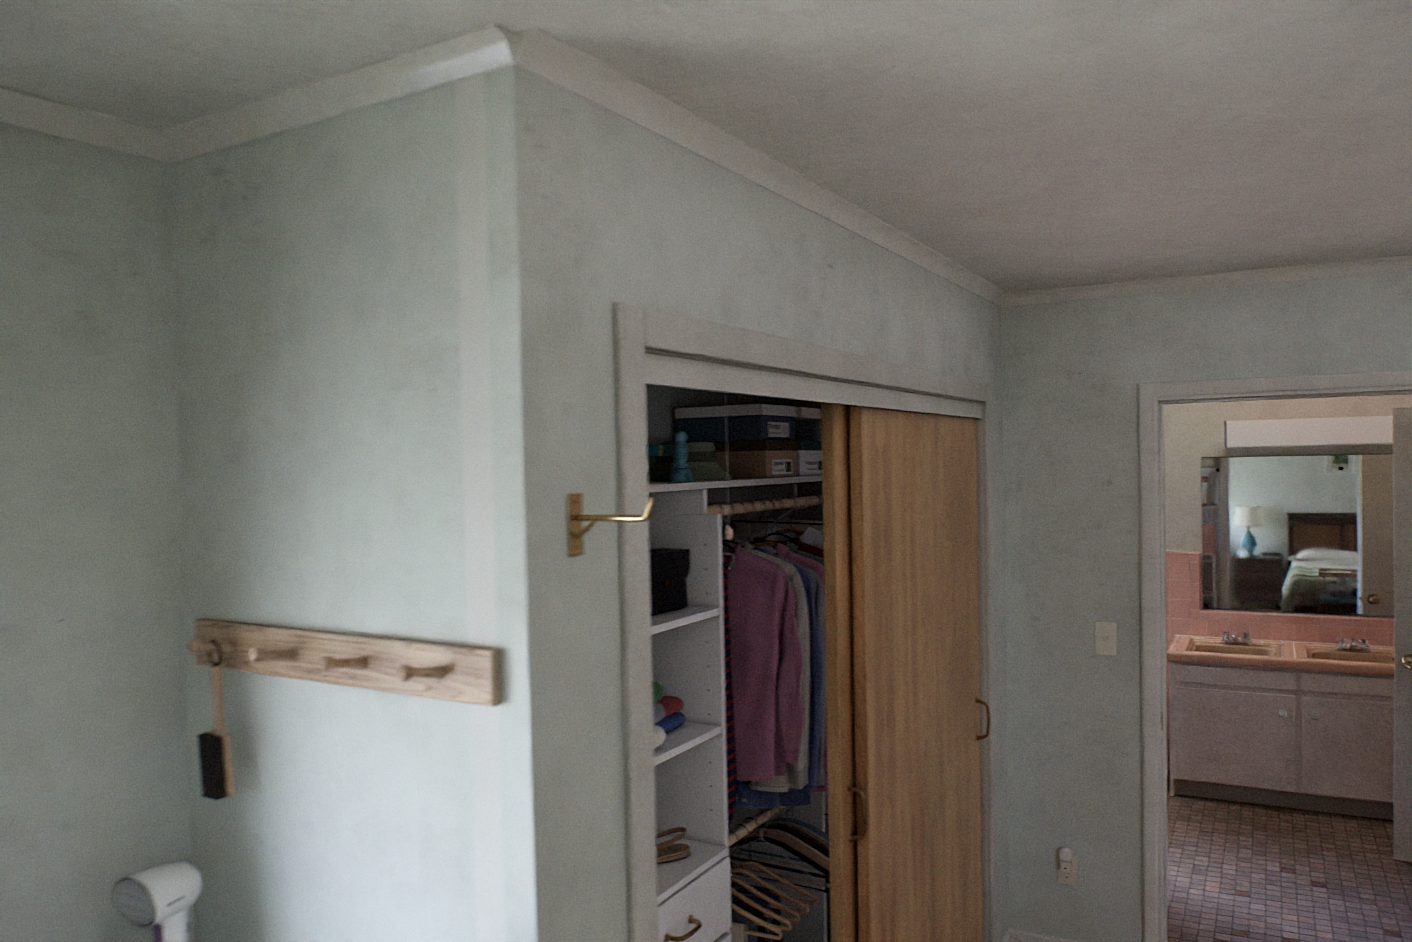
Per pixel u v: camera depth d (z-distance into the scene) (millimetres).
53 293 1575
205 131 1668
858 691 2526
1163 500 3457
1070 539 3578
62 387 1586
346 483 1540
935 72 1526
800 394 2142
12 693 1514
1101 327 3509
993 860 3451
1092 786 3557
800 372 2131
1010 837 3705
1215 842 4690
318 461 1571
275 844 1649
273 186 1613
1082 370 3544
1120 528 3493
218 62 1419
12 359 1521
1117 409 3489
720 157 1836
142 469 1700
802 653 2748
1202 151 1946
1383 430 5162
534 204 1390
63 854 1574
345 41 1364
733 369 1883
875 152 1926
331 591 1563
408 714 1485
